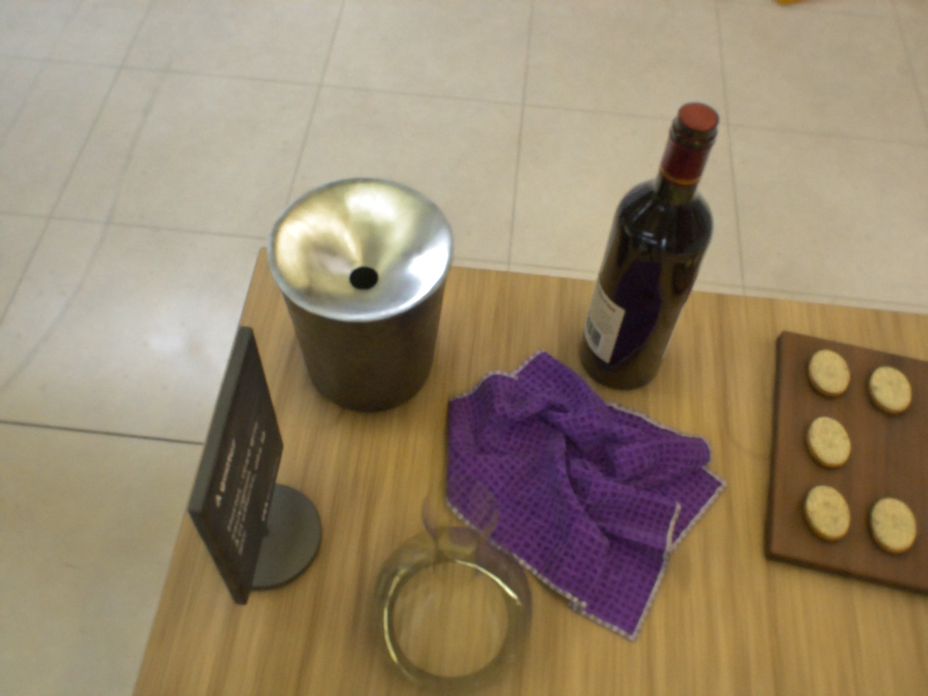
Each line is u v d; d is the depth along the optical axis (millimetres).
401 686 831
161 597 869
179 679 827
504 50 2802
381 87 2688
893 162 2593
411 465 956
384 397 958
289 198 2430
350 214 905
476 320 1062
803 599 890
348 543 906
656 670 847
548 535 909
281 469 948
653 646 859
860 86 2772
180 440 2019
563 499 899
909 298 2319
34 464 1974
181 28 2807
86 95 2626
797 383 1008
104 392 2080
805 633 871
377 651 848
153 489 1952
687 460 939
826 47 2871
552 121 2633
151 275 2271
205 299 2236
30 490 1940
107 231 2345
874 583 897
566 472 919
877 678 850
